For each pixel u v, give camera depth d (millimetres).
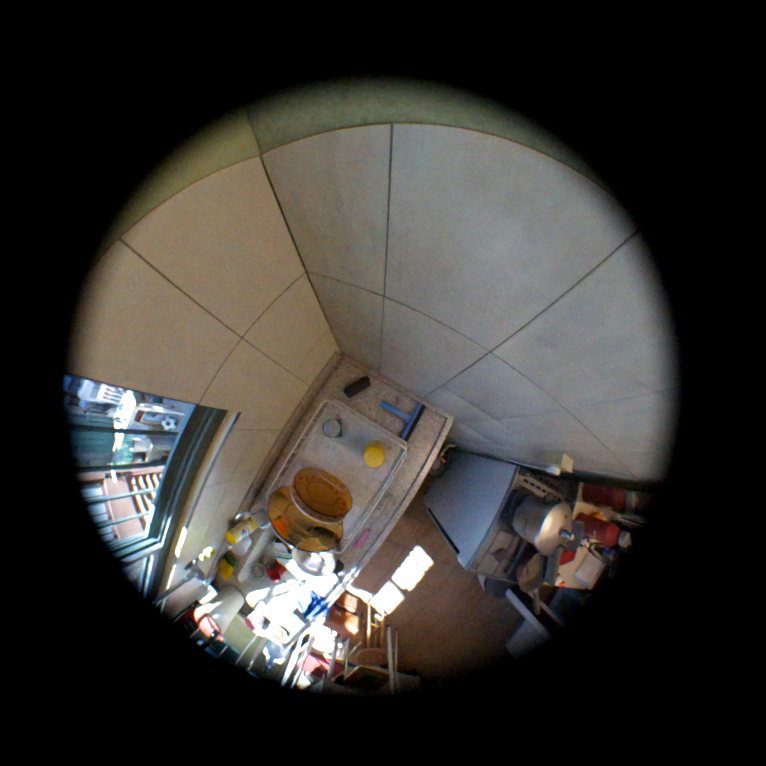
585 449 183
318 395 574
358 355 541
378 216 117
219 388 213
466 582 846
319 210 130
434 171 61
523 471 466
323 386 584
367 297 251
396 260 159
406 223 112
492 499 530
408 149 53
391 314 259
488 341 184
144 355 88
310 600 300
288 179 97
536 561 319
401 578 919
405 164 64
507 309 130
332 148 63
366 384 542
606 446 134
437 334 238
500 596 591
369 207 111
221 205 82
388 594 858
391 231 127
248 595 295
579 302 71
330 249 186
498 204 61
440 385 391
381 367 520
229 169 61
